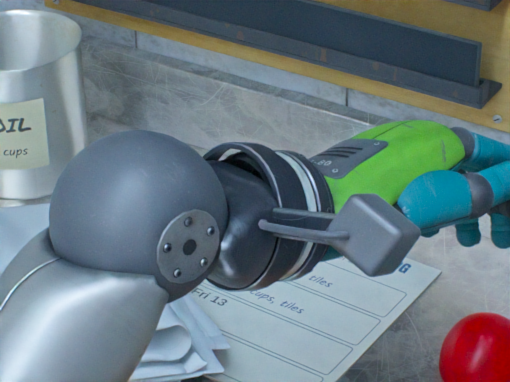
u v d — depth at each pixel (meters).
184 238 0.504
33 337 0.490
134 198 0.496
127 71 1.097
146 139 0.514
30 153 1.003
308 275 0.937
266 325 0.888
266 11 0.954
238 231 0.521
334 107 1.010
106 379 0.502
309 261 0.567
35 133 0.996
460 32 0.916
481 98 0.886
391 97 0.975
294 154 0.576
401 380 0.842
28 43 1.067
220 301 0.911
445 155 0.609
